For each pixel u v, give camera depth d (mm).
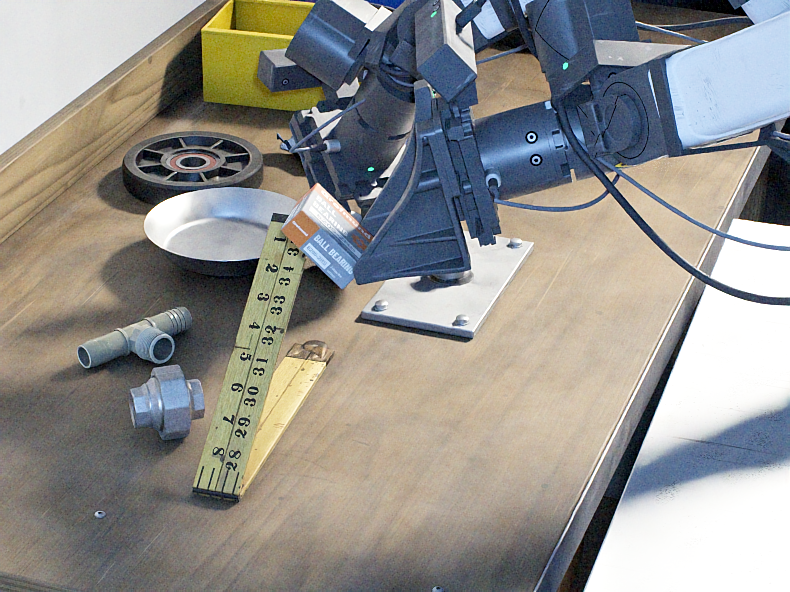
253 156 1951
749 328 1642
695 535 1379
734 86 1169
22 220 1858
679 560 1353
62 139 1905
